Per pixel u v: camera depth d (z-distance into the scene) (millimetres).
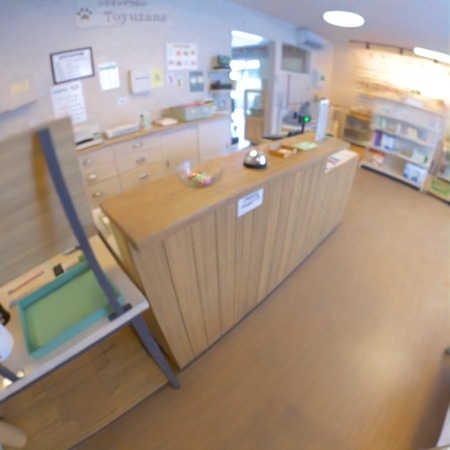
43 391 792
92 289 582
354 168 1791
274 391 1033
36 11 950
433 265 1694
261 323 1376
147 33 1772
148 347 702
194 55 2271
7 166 249
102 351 1027
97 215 972
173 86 2328
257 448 800
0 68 1020
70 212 340
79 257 662
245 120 4251
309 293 1551
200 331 1040
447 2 763
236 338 1297
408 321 1282
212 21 2146
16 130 1395
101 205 563
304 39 3145
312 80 4138
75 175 367
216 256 858
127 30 1622
